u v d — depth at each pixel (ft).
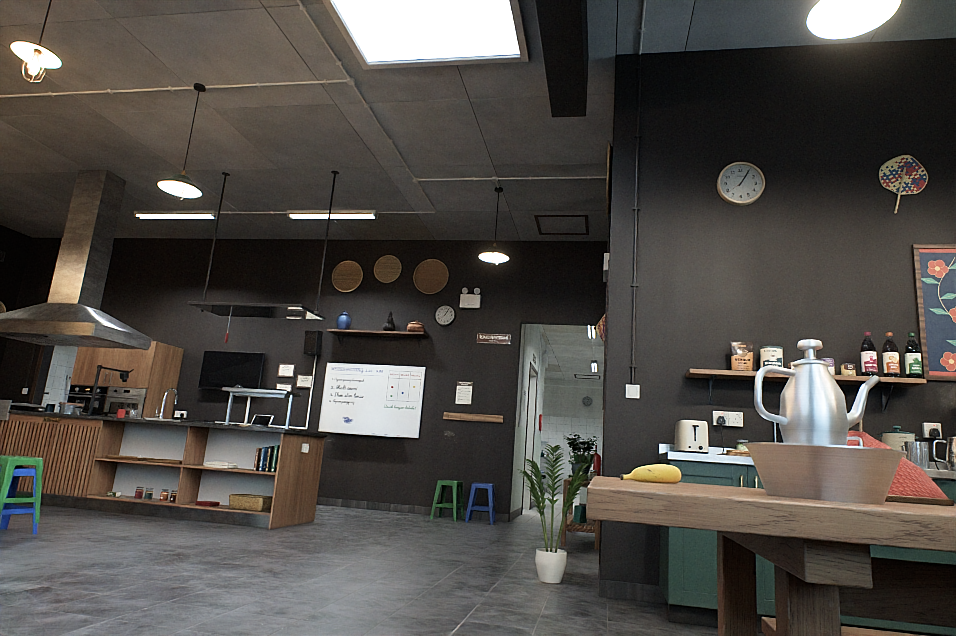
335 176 22.749
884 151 13.484
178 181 16.661
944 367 12.271
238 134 20.502
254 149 21.476
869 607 3.596
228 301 30.484
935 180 13.157
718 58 14.663
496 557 16.468
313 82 17.143
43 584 10.232
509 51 15.211
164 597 9.977
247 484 20.098
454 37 14.849
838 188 13.480
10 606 8.873
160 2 14.498
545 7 11.439
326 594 10.981
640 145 14.518
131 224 30.202
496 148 20.169
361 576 12.745
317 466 21.547
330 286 29.681
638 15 13.786
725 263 13.549
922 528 2.422
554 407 55.754
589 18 13.990
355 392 28.188
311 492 21.160
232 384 29.125
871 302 12.835
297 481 20.162
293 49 15.867
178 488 19.401
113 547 13.907
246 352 29.374
